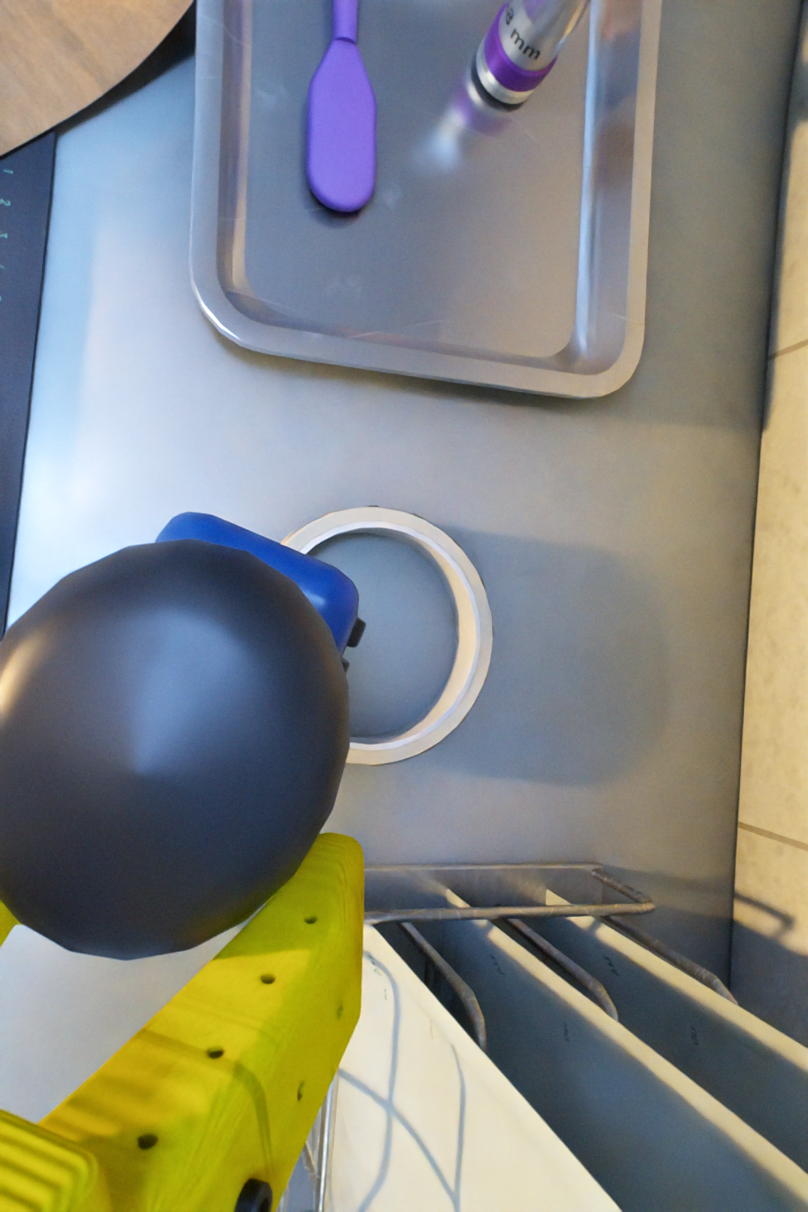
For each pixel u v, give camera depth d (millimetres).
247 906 87
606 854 333
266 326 270
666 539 343
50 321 268
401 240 305
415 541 294
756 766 344
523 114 321
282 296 291
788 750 329
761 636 347
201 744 81
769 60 359
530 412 323
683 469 346
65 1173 54
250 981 85
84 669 81
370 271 301
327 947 90
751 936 341
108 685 81
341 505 298
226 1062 75
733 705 353
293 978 85
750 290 356
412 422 307
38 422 267
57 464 268
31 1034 266
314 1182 214
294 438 293
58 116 263
